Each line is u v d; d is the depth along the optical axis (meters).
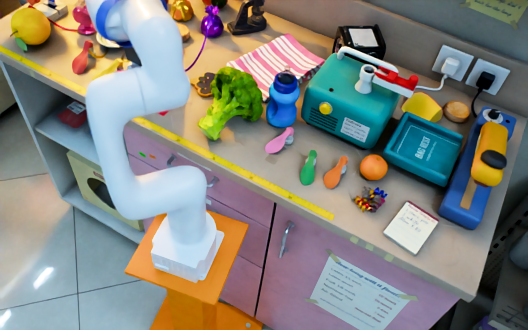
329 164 1.130
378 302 1.198
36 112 1.600
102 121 0.775
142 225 1.844
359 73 1.144
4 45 1.288
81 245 1.928
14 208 2.006
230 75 1.081
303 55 1.345
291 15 1.446
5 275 1.825
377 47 1.232
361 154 1.157
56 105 1.670
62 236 1.945
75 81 1.228
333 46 1.327
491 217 1.074
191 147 1.125
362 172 1.092
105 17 0.813
